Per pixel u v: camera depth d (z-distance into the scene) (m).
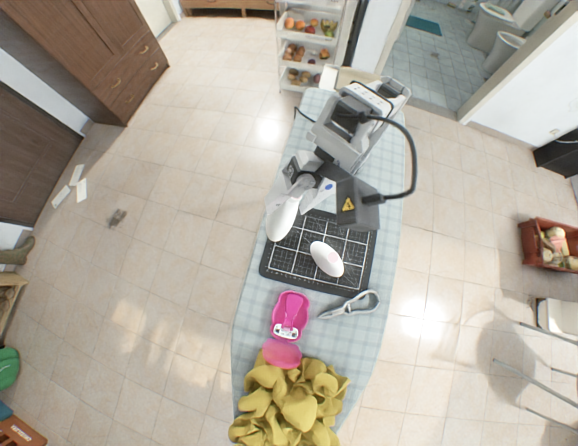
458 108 1.681
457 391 0.967
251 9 2.253
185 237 1.299
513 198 1.379
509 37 1.632
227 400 0.985
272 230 0.289
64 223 1.325
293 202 0.276
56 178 1.433
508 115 1.342
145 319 1.125
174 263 1.244
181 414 0.948
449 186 1.410
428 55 1.950
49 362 0.999
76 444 0.848
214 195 1.390
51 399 0.923
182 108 1.658
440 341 1.073
